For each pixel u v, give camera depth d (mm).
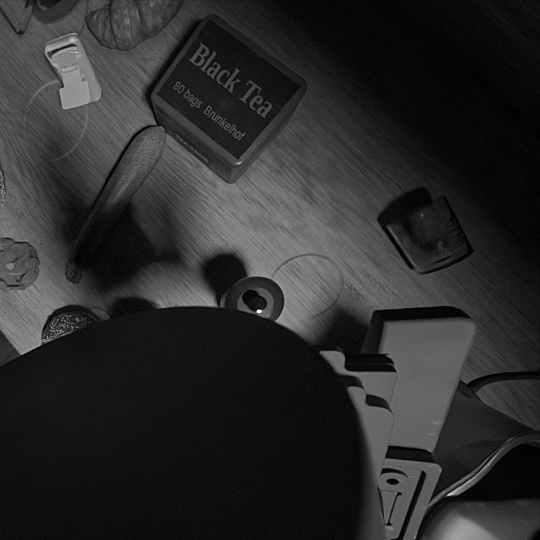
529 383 330
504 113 303
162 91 344
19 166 478
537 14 244
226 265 407
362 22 325
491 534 190
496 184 313
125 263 450
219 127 332
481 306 332
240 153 330
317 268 375
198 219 409
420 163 329
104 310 473
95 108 427
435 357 100
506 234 317
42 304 506
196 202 406
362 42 328
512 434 211
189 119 340
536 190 305
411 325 98
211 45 322
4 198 496
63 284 488
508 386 336
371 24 324
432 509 206
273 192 376
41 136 459
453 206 326
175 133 376
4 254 501
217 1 363
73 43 333
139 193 427
